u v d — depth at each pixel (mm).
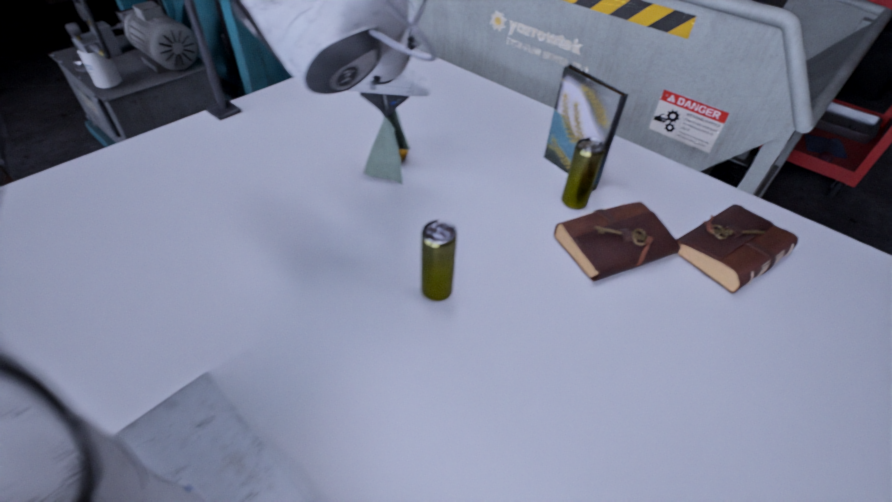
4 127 2343
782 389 677
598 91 869
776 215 948
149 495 418
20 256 801
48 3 3447
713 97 1088
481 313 752
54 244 823
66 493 233
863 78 2818
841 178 2054
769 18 933
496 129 1136
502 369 684
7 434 216
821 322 764
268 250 832
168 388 645
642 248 818
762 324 757
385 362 685
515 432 620
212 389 629
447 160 1040
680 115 1158
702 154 1171
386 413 631
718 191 997
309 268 806
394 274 803
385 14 566
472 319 744
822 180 2273
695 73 1088
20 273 776
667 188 998
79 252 812
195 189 940
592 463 595
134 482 396
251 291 767
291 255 825
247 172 985
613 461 598
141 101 1902
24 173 2099
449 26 1505
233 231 862
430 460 591
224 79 2751
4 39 3030
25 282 763
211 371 665
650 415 643
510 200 951
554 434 620
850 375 697
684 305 779
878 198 2189
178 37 1869
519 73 1416
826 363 710
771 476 592
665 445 615
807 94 962
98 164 985
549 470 588
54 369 659
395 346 704
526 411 640
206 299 752
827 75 1250
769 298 796
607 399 657
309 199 931
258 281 782
